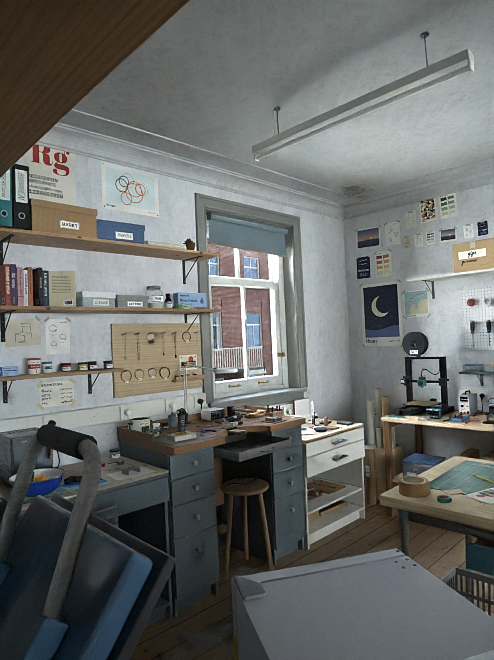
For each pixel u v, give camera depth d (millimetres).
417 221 4118
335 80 2274
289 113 2603
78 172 2774
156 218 3147
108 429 2834
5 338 2447
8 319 2361
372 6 1746
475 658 826
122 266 2953
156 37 1884
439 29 1891
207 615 2436
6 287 2261
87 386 2755
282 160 3303
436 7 1755
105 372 2625
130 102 2400
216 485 3269
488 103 2543
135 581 432
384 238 4358
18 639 460
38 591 489
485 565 1405
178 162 3200
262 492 2799
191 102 2433
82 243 2590
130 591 427
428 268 4054
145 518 2560
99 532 493
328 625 951
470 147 3168
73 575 470
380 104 2074
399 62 2131
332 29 1880
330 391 4405
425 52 1923
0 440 2282
